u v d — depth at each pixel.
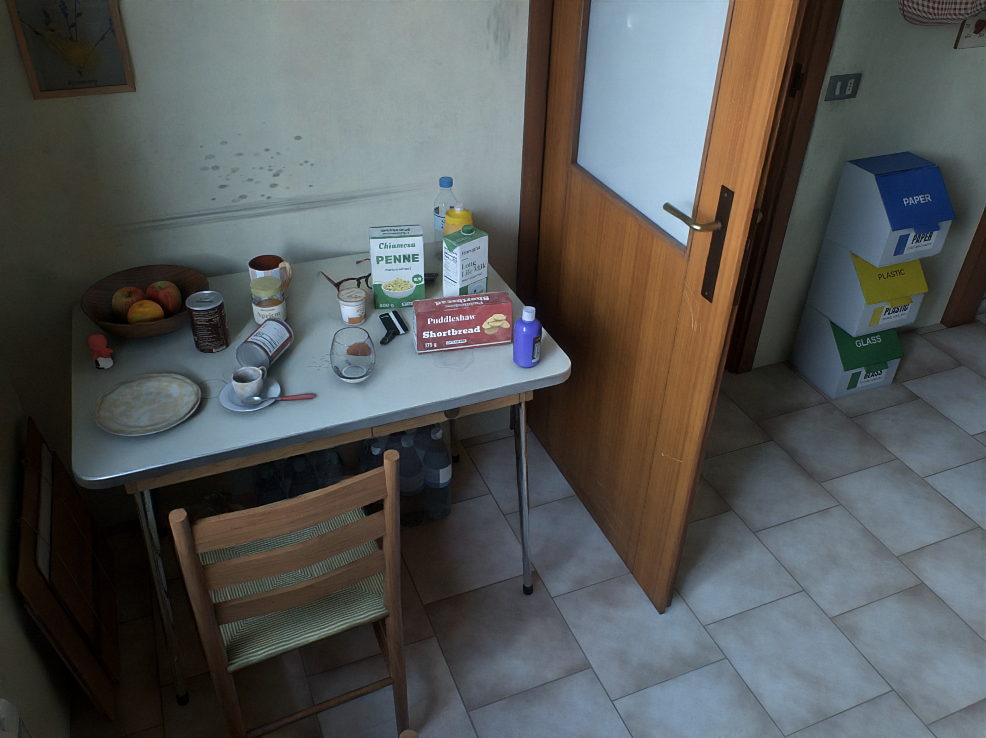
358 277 2.087
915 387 3.074
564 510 2.499
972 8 2.393
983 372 3.167
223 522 1.274
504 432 2.794
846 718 1.959
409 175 2.167
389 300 1.952
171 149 1.902
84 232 1.927
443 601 2.208
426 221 2.260
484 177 2.256
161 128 1.869
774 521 2.485
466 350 1.831
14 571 1.710
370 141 2.076
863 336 2.957
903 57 2.600
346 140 2.050
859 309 2.789
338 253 2.209
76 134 1.809
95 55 1.733
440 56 2.027
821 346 2.993
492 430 2.789
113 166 1.873
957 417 2.931
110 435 1.562
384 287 1.930
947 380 3.116
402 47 1.980
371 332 1.880
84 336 1.835
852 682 2.040
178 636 2.095
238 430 1.585
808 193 2.761
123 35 1.727
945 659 2.102
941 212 2.673
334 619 1.603
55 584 1.746
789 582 2.294
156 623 2.126
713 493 2.578
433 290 2.044
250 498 2.504
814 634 2.154
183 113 1.870
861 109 2.650
